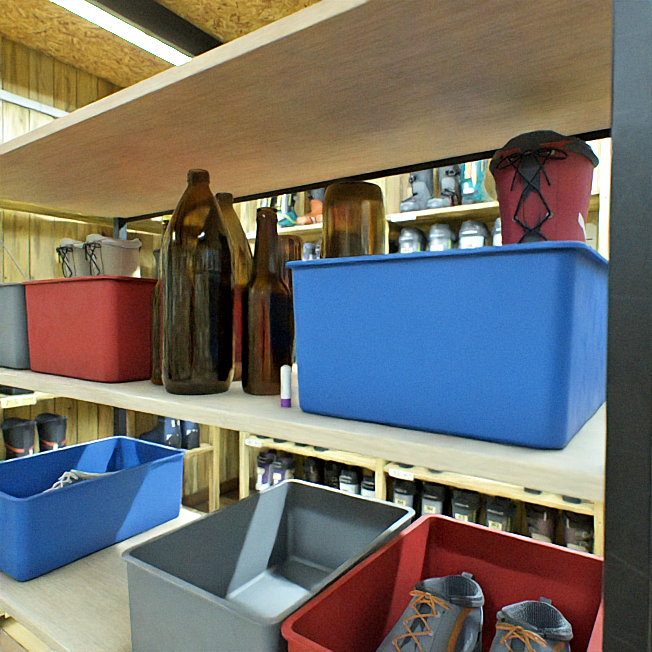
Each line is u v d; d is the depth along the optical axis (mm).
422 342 403
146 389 632
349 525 863
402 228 2665
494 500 2256
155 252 2712
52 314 754
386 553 663
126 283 682
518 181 530
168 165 832
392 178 2912
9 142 765
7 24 2214
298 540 925
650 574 289
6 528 859
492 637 703
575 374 369
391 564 674
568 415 355
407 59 483
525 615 642
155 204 1128
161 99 577
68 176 903
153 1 2031
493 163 556
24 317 836
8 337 848
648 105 286
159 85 549
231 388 646
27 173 886
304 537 917
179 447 2727
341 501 874
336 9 412
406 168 827
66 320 730
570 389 355
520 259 355
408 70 505
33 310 791
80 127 666
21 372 805
